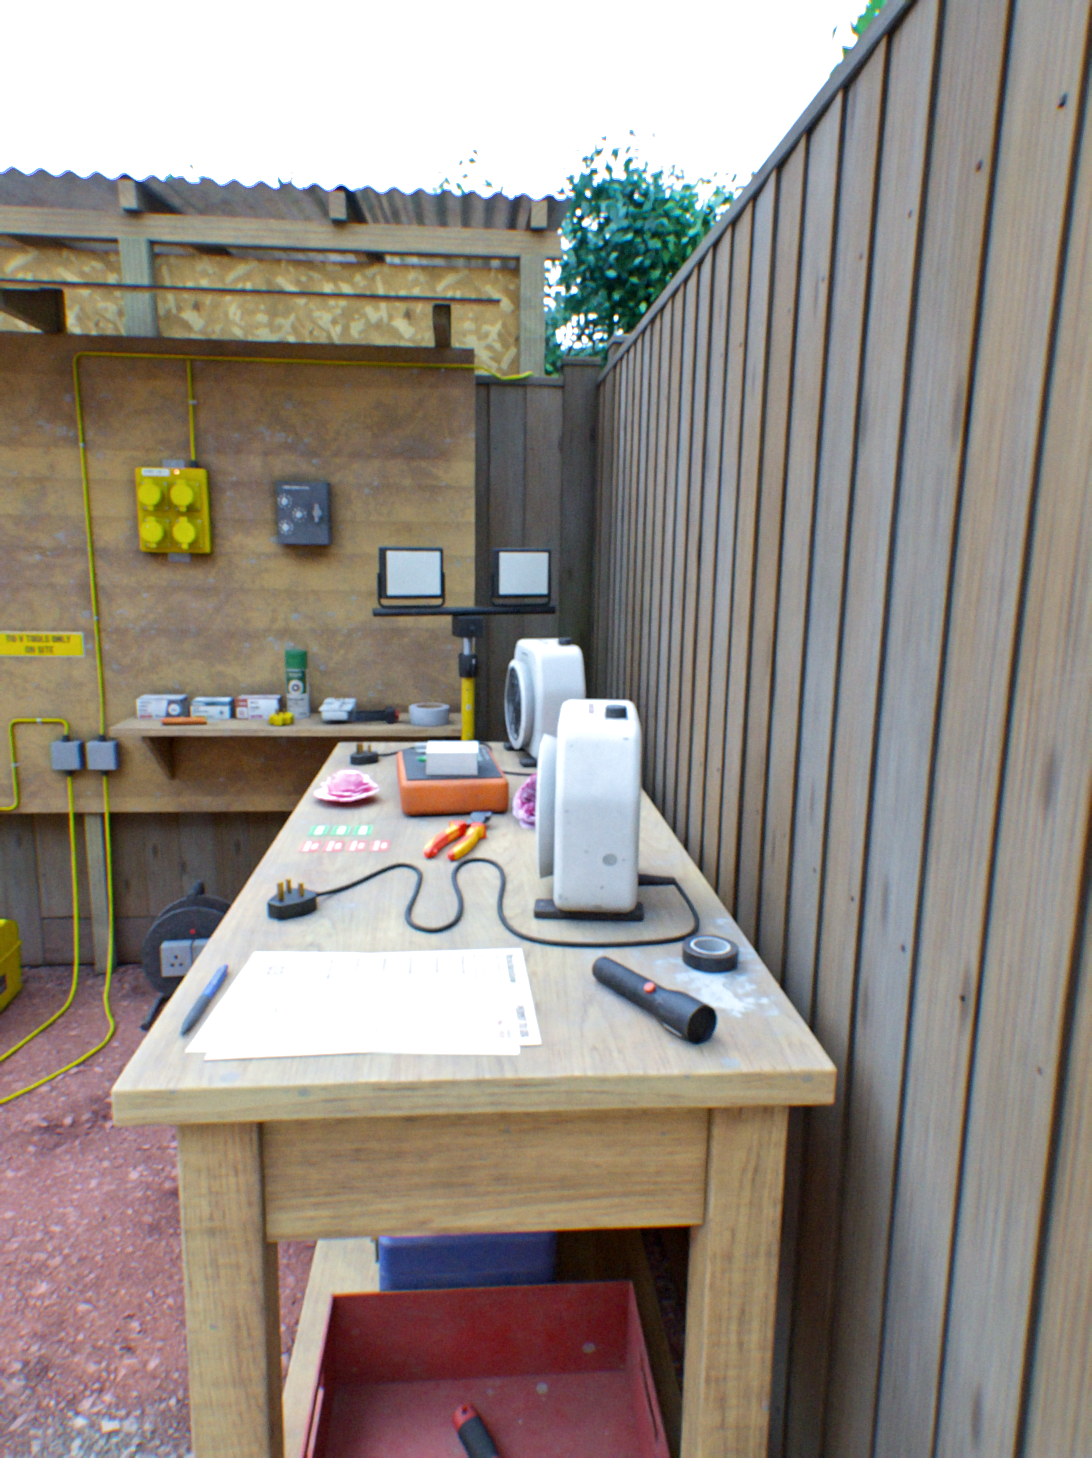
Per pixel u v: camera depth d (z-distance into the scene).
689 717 1.621
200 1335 0.884
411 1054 0.859
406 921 1.157
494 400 2.804
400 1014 0.927
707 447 1.527
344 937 1.108
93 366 2.631
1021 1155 0.654
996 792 0.683
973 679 0.717
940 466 0.766
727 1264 0.912
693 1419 0.969
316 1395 1.130
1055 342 0.624
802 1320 1.094
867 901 0.913
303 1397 1.292
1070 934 0.597
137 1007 2.777
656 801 1.934
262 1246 0.877
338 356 2.672
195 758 2.857
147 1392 1.542
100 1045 2.548
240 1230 0.867
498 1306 1.289
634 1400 1.255
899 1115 0.841
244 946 1.081
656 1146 0.900
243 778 2.880
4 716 2.793
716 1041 0.890
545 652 1.922
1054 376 0.624
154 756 2.731
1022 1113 0.653
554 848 1.170
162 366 2.644
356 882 1.272
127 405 2.656
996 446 0.688
